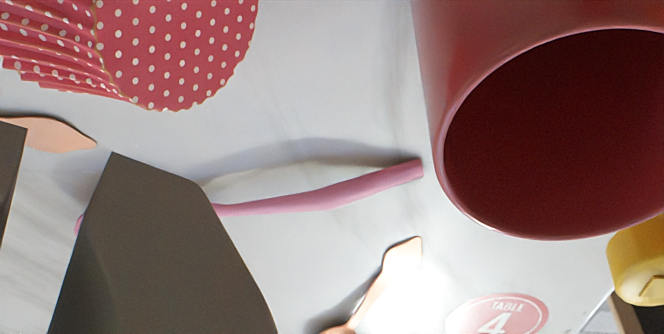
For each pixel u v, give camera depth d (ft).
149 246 0.424
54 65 0.684
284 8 0.914
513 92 0.914
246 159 1.100
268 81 0.996
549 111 0.907
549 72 0.937
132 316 0.380
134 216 0.437
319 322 1.468
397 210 1.241
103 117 1.001
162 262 0.420
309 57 0.976
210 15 0.731
